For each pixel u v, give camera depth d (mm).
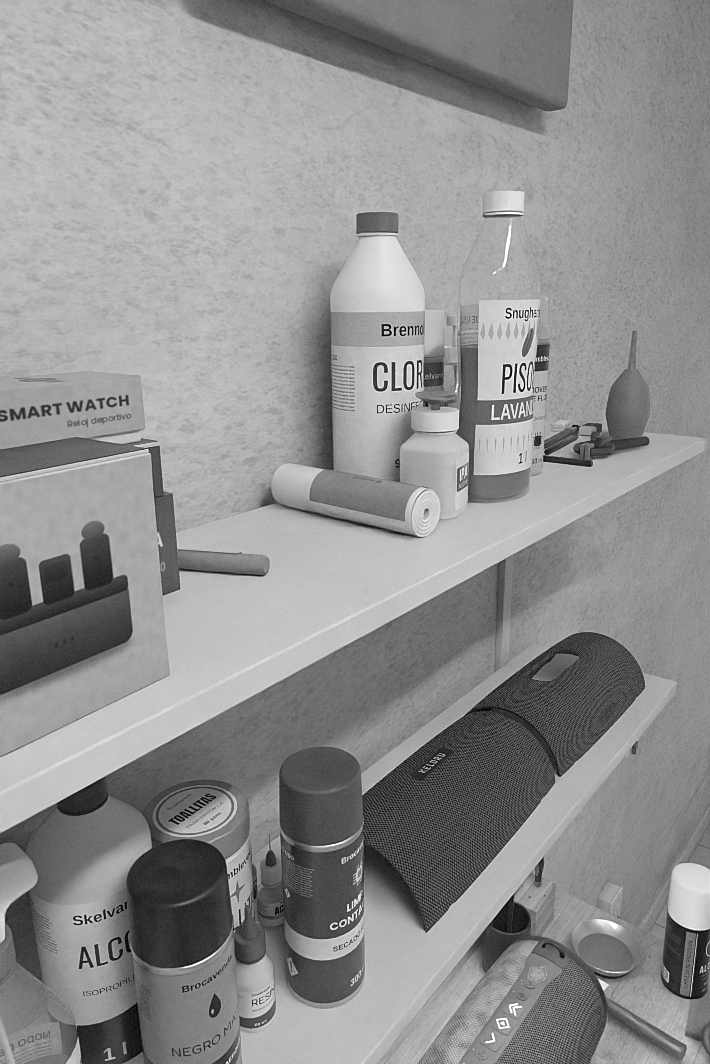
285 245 707
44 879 509
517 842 812
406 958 672
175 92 591
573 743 949
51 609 338
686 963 1133
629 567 1646
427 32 745
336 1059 583
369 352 685
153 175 588
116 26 545
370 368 689
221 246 650
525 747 891
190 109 604
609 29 1147
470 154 917
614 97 1200
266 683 421
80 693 358
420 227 864
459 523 662
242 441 707
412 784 797
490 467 710
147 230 592
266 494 743
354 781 584
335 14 653
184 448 655
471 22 798
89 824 521
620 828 1938
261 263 688
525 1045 886
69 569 342
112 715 363
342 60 725
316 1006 624
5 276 514
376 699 956
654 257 1452
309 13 648
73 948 519
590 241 1219
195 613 479
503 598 1165
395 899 738
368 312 675
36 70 507
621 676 1078
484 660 1174
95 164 550
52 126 521
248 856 636
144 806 688
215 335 661
